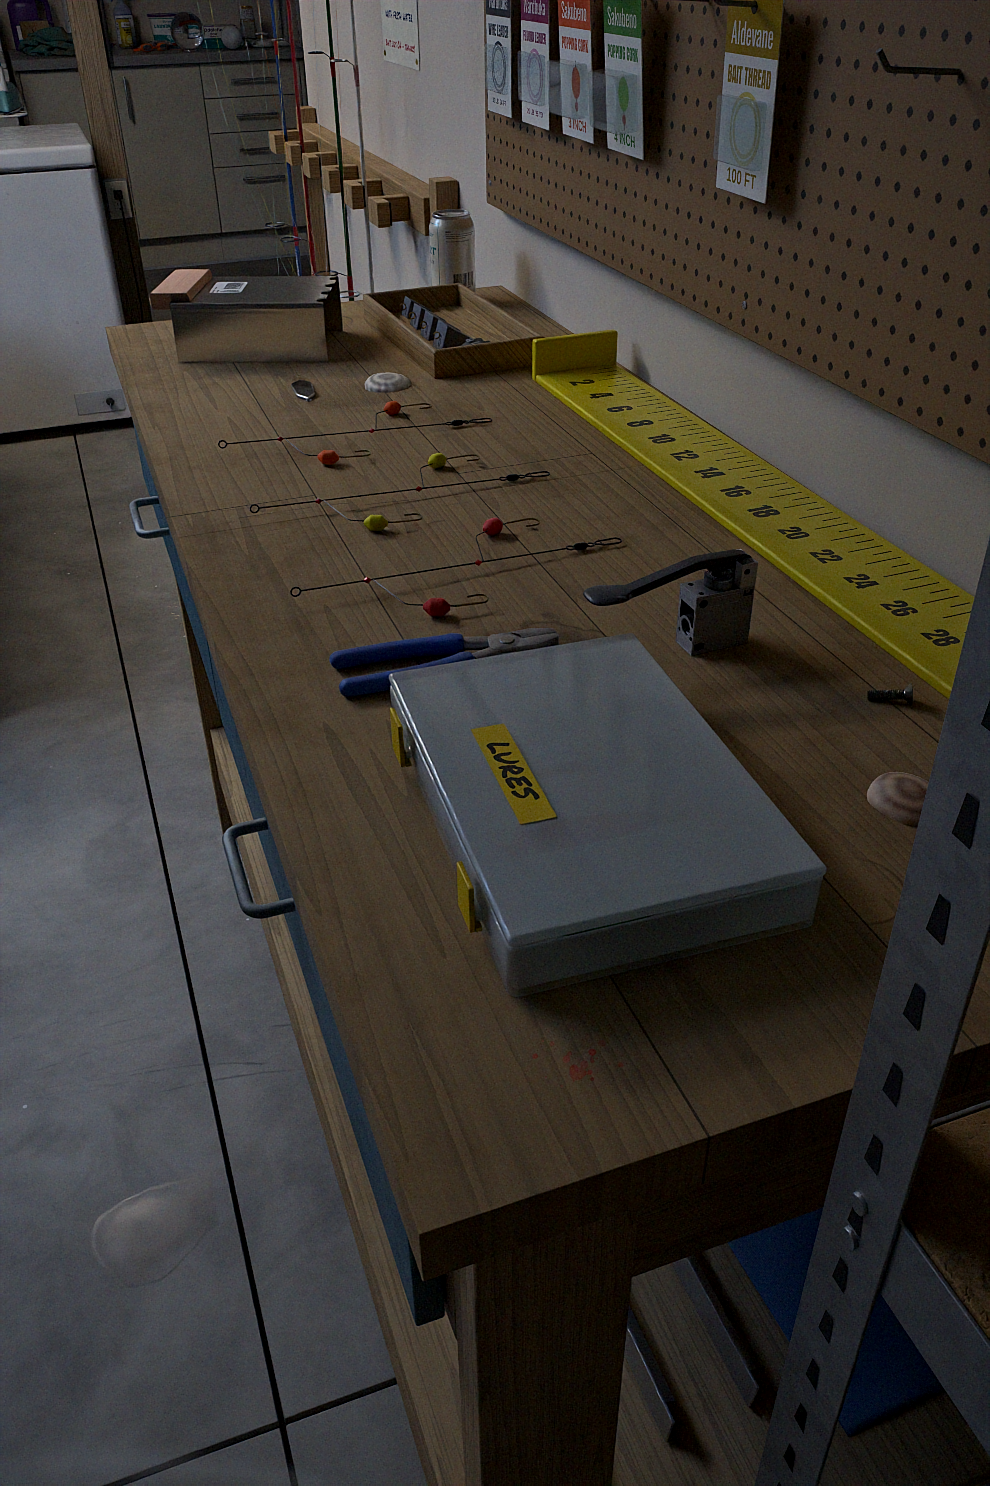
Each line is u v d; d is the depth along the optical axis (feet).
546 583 3.279
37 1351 4.501
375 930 2.153
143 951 6.258
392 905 2.208
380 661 2.928
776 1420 1.828
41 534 10.603
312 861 2.314
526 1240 1.754
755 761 2.572
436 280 5.634
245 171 18.356
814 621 3.083
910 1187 1.327
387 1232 2.338
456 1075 1.879
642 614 3.125
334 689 2.836
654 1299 3.823
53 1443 4.227
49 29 16.808
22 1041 5.760
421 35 6.373
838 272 3.317
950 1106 2.391
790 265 3.523
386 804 2.462
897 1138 1.325
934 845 1.150
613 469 3.958
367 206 7.054
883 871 2.270
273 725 2.711
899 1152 1.327
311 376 4.817
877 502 3.496
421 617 3.126
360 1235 4.114
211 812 7.236
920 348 3.065
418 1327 3.756
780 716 2.717
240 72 17.619
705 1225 2.303
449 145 6.315
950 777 1.105
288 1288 4.698
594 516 3.646
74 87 17.000
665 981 2.041
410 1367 3.652
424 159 6.752
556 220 5.028
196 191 18.268
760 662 2.916
